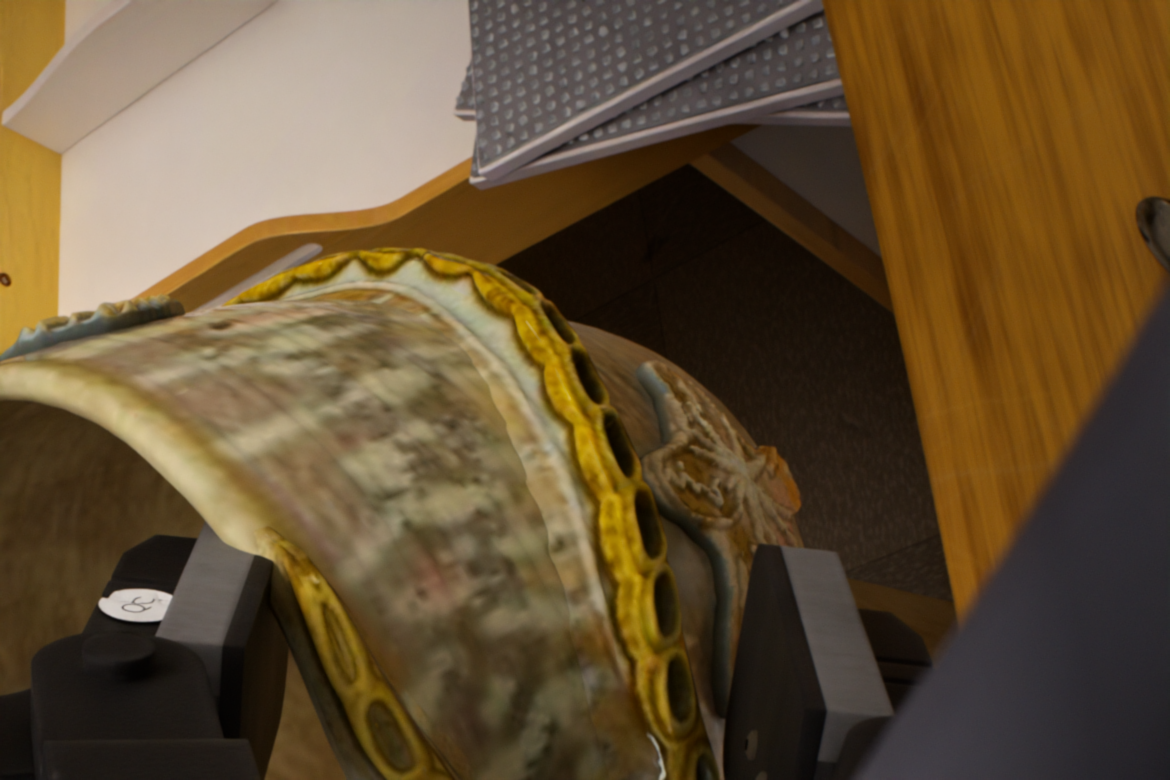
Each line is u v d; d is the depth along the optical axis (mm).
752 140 1041
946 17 565
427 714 167
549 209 1067
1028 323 527
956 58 560
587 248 1653
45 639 242
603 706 178
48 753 119
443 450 179
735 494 200
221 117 1305
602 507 180
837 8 596
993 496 525
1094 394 508
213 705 138
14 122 1401
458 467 178
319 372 182
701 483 195
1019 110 541
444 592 171
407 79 1178
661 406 203
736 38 823
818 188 1081
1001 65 548
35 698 137
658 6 857
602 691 178
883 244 567
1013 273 533
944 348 545
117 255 1356
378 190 1175
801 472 1451
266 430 174
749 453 208
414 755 160
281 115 1259
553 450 184
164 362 181
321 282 218
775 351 1490
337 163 1208
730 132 1003
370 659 161
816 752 147
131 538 242
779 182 1073
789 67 813
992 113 548
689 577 192
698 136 1006
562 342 189
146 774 118
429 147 1150
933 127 562
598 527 181
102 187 1389
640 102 866
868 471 1408
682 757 180
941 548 1352
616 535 179
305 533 167
